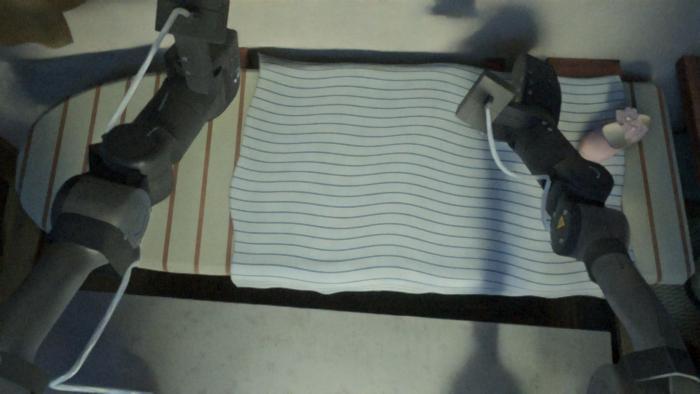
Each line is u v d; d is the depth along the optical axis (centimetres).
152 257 85.7
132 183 52.9
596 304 164.6
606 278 53.0
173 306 88.4
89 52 104.2
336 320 88.7
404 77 96.1
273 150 91.6
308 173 90.6
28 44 101.8
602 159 91.5
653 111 96.3
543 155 70.9
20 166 89.4
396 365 86.9
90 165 54.9
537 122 73.2
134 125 55.9
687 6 87.7
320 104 94.4
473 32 95.7
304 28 95.4
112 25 95.4
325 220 88.3
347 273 85.6
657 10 88.9
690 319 125.7
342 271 85.6
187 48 57.1
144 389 84.6
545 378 87.1
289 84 95.1
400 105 94.8
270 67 95.8
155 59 106.3
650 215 90.6
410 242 87.6
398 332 88.4
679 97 118.2
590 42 98.2
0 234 164.7
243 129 92.6
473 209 89.7
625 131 90.2
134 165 52.9
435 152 92.5
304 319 88.5
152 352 86.2
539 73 77.3
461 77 96.6
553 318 162.9
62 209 49.0
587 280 86.6
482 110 68.9
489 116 64.2
